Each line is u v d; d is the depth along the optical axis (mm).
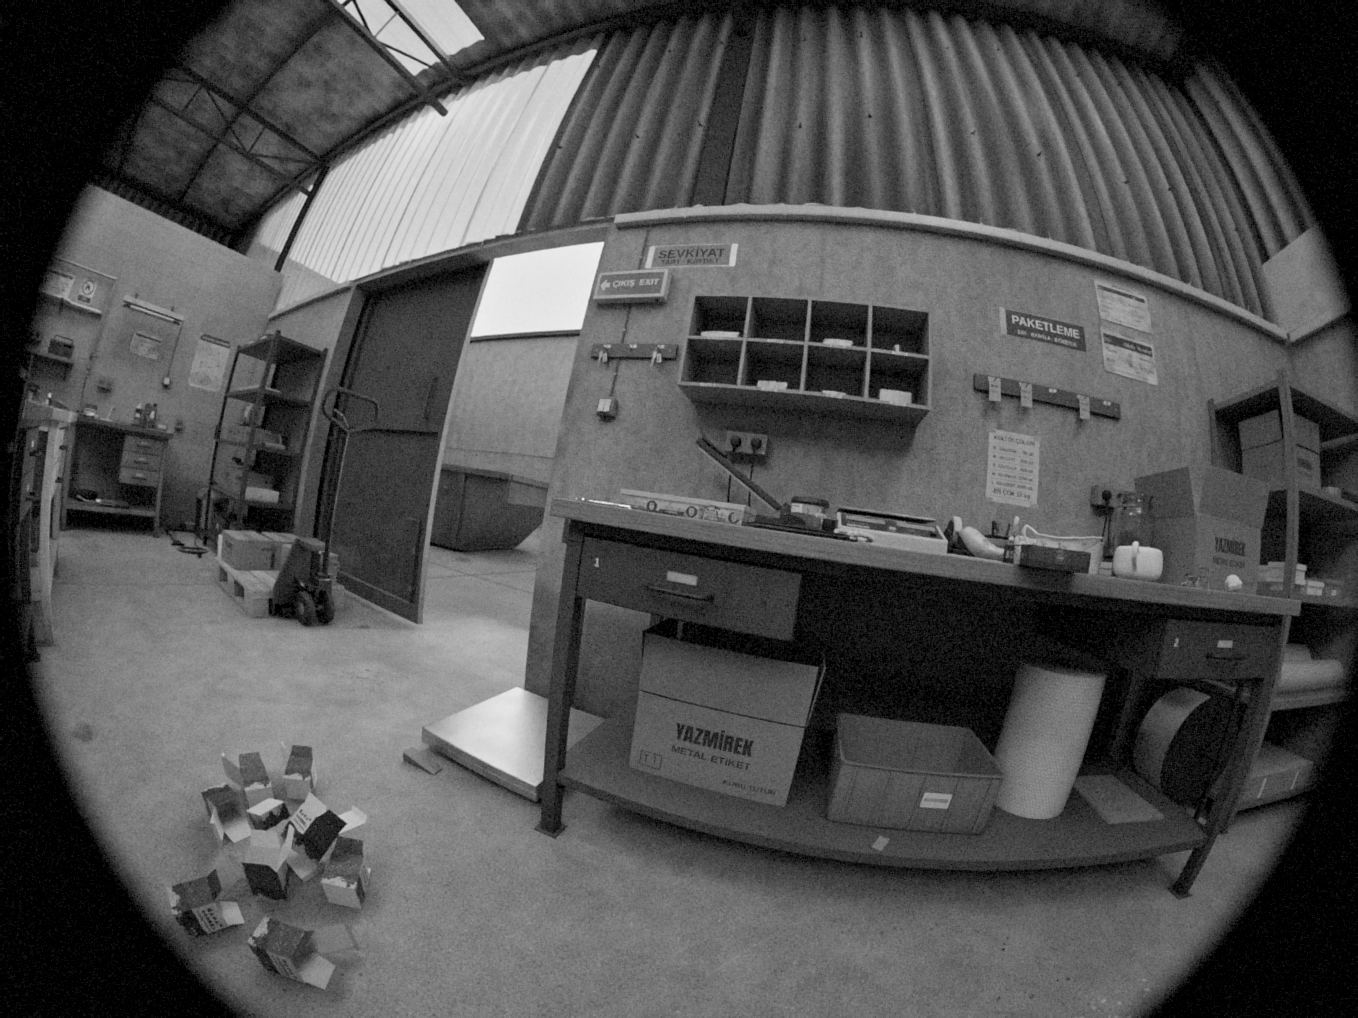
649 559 877
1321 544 681
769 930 655
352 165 2967
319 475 2476
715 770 936
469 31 2036
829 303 1364
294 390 2548
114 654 654
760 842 766
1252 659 467
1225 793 440
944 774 767
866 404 1326
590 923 625
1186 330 1086
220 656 1057
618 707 1618
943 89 1522
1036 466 1288
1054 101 1334
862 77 1611
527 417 13338
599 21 2046
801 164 1655
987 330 1367
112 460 1630
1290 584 577
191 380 2290
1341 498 478
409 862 641
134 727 491
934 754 1031
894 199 1574
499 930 547
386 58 1735
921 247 1453
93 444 1431
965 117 1447
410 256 2312
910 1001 426
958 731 1021
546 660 1718
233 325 2585
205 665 951
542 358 13398
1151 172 1157
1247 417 908
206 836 396
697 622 841
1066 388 1267
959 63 1492
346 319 2444
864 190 1589
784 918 692
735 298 1453
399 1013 291
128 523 1821
